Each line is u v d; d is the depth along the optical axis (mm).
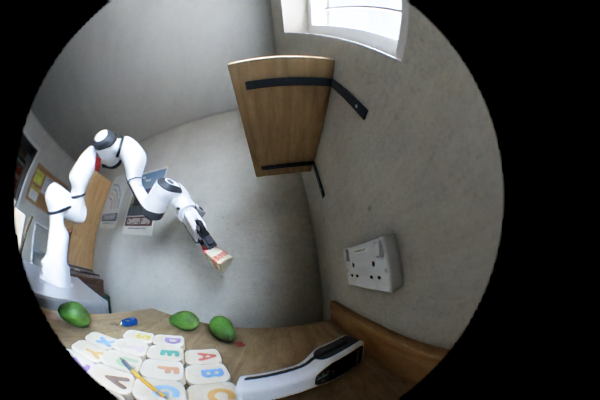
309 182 626
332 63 199
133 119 1006
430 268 70
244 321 478
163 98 925
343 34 204
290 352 193
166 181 446
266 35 583
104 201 946
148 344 139
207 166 893
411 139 99
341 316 259
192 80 851
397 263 127
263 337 281
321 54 229
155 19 265
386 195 166
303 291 513
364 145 205
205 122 1160
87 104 553
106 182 982
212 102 1079
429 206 84
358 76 153
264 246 627
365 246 191
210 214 734
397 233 141
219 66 787
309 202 665
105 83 515
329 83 244
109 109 771
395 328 88
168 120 1153
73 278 201
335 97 256
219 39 582
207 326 339
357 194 255
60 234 154
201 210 548
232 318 488
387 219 166
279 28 430
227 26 495
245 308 507
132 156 409
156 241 698
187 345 201
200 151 975
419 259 92
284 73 235
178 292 558
